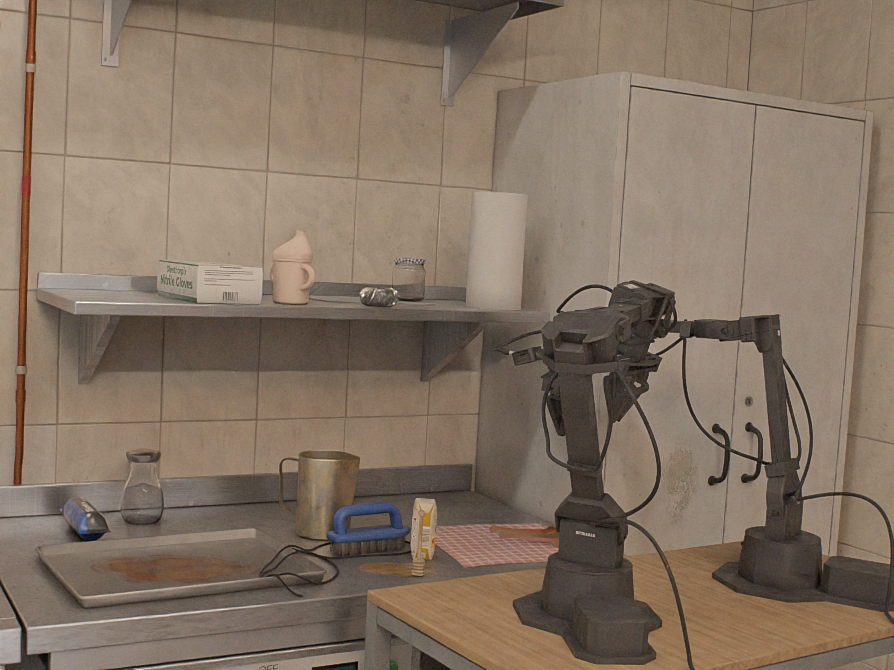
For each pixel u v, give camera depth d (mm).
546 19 2649
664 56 2823
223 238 2333
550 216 2415
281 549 1991
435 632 1609
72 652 1629
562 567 1656
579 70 2707
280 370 2421
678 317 2338
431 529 2040
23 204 2110
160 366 2297
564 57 2683
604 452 1590
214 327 2343
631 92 2227
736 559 2071
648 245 2283
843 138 2515
